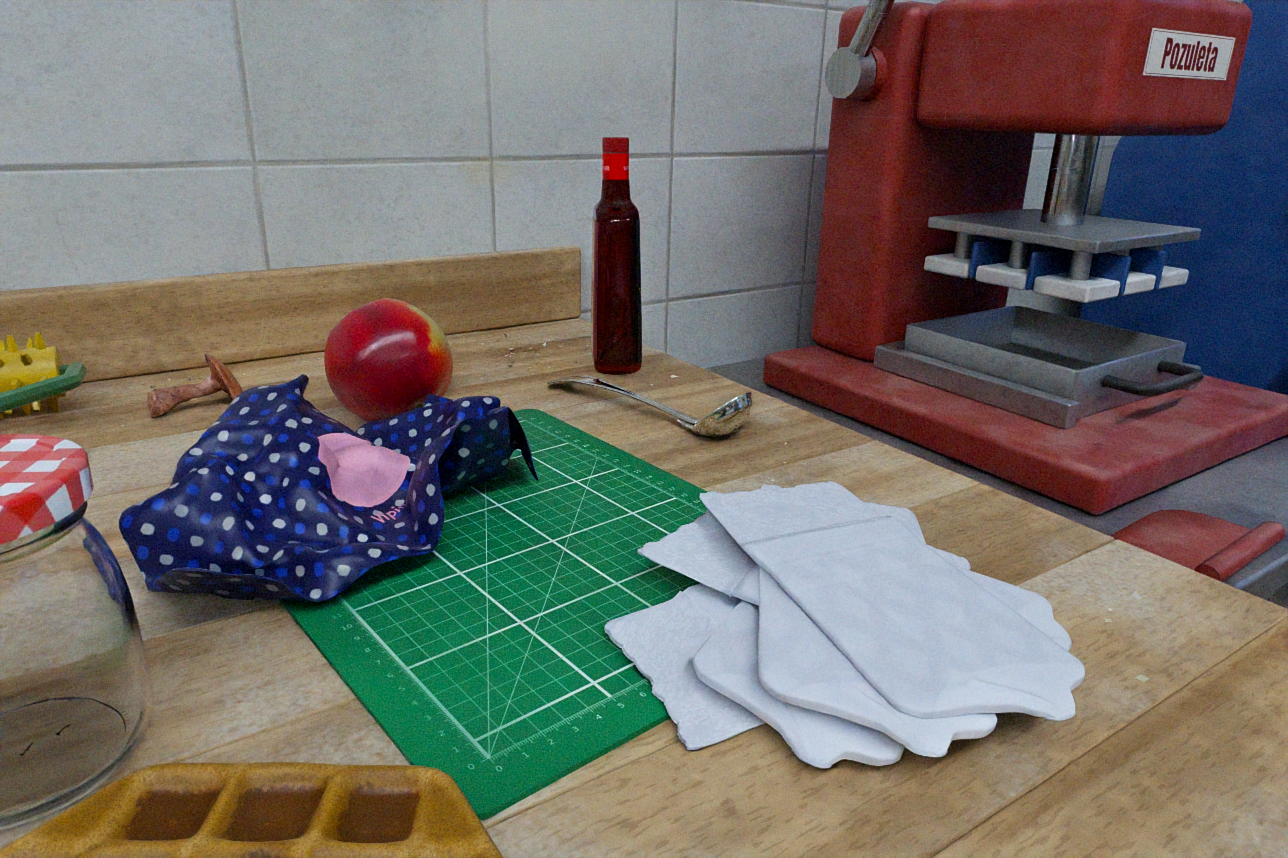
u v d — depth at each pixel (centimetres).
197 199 66.3
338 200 72.1
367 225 74.0
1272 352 110.5
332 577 36.3
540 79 78.7
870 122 81.1
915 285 86.4
